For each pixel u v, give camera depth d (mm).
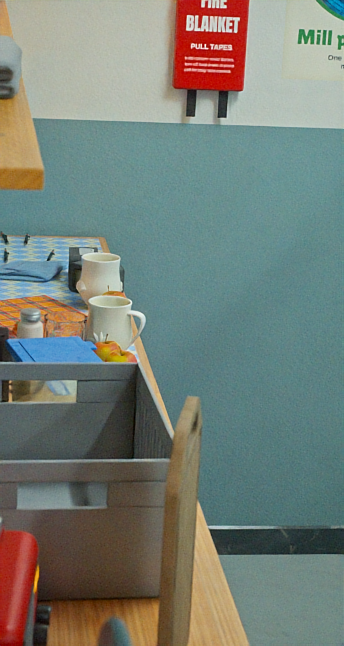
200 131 3852
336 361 4075
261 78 3834
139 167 3857
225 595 1929
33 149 1554
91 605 1882
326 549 4222
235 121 3856
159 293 3957
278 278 3988
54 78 3766
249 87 3836
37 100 3776
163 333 3990
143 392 2168
